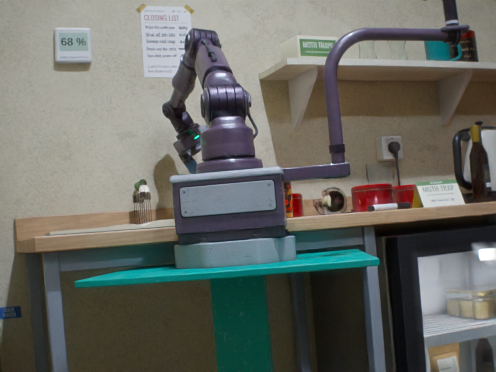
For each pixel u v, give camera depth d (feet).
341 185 7.420
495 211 6.064
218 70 4.984
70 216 6.381
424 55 7.939
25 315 6.219
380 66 6.972
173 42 6.922
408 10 7.922
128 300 6.552
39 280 6.102
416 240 5.779
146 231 4.999
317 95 7.418
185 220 4.516
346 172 4.588
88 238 4.854
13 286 6.206
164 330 6.642
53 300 4.829
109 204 6.573
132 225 5.158
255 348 4.568
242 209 4.482
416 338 5.700
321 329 6.999
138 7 6.836
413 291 5.727
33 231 6.255
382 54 7.744
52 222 6.320
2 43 6.357
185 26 6.979
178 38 6.943
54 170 6.425
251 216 4.485
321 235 5.591
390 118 7.702
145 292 6.614
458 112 8.031
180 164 6.843
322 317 6.969
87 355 6.374
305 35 7.435
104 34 6.697
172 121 6.478
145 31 6.834
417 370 5.678
